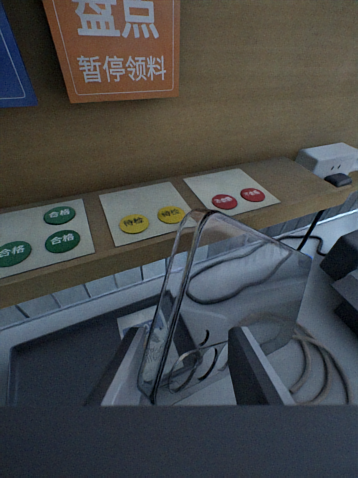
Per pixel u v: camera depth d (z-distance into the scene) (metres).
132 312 0.361
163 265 1.421
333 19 0.217
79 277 0.160
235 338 0.099
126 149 0.216
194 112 0.220
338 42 0.234
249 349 0.088
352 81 0.276
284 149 0.303
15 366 0.297
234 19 0.183
